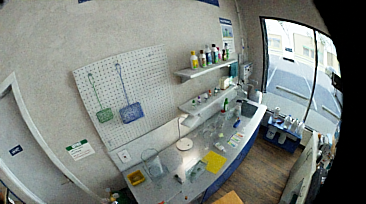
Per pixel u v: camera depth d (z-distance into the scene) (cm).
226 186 130.6
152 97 93.3
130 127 90.9
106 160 89.5
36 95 48.7
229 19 121.3
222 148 100.5
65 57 54.6
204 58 93.7
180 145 118.0
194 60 90.6
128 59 75.1
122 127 87.3
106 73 70.4
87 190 84.8
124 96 81.4
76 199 88.4
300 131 93.8
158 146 114.3
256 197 90.1
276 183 87.6
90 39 59.6
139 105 89.5
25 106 44.3
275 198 66.7
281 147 136.3
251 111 154.7
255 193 96.9
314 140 40.8
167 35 85.5
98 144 82.2
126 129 89.5
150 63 84.0
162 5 74.5
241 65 156.8
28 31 31.5
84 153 77.1
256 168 133.5
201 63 95.6
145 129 98.8
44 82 50.5
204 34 104.7
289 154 112.7
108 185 98.0
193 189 74.5
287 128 124.6
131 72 78.9
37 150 58.7
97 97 69.5
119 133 87.3
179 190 76.6
